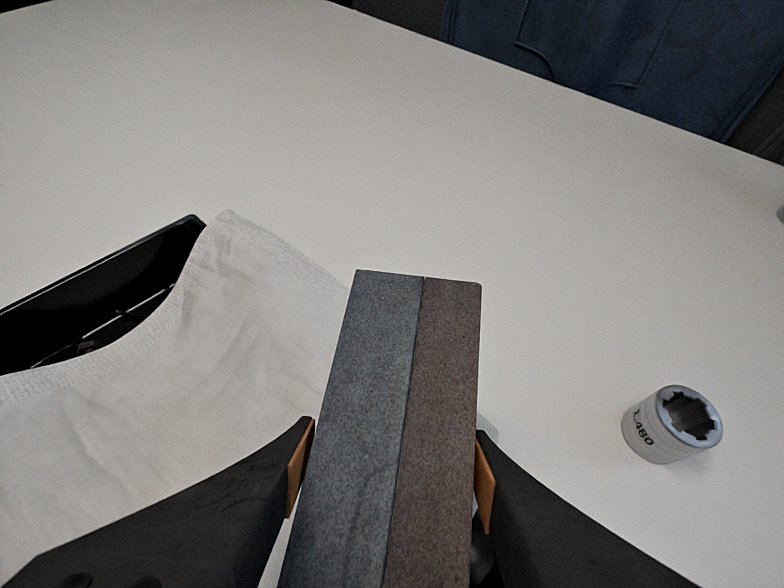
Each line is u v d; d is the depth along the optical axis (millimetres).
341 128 424
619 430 246
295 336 222
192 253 269
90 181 353
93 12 561
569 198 376
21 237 311
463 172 391
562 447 238
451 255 325
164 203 342
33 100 423
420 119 443
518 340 280
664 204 379
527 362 270
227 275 253
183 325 255
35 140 383
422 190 371
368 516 105
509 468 106
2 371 225
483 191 375
